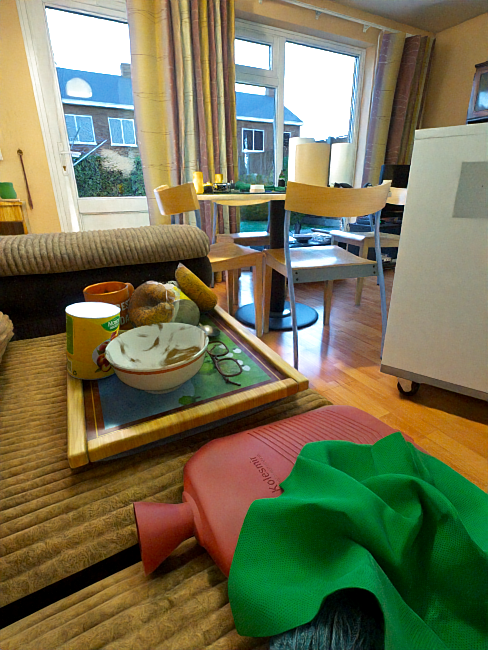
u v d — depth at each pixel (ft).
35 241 2.609
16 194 7.222
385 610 0.678
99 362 1.668
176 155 8.320
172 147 8.267
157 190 5.613
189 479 1.168
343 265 4.923
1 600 0.968
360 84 11.291
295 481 1.071
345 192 4.285
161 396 1.581
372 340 5.950
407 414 3.981
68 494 1.210
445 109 11.748
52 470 1.323
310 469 1.057
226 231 9.374
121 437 1.289
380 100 10.773
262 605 0.763
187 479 1.176
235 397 1.507
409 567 0.885
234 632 0.829
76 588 1.062
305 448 1.201
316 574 0.848
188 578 0.949
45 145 7.806
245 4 8.520
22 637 0.841
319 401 1.734
